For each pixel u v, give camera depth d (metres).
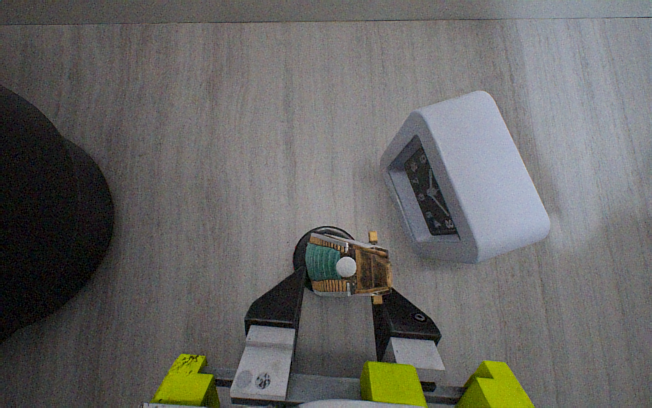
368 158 0.256
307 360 0.225
